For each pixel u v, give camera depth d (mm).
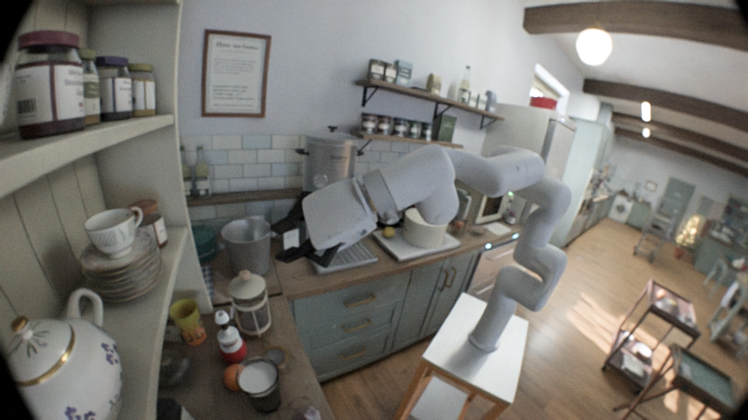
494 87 1907
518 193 597
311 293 875
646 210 5344
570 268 3001
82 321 141
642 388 1050
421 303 1398
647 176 5551
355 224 339
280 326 680
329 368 1195
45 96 96
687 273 3135
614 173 6517
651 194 5485
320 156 993
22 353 64
